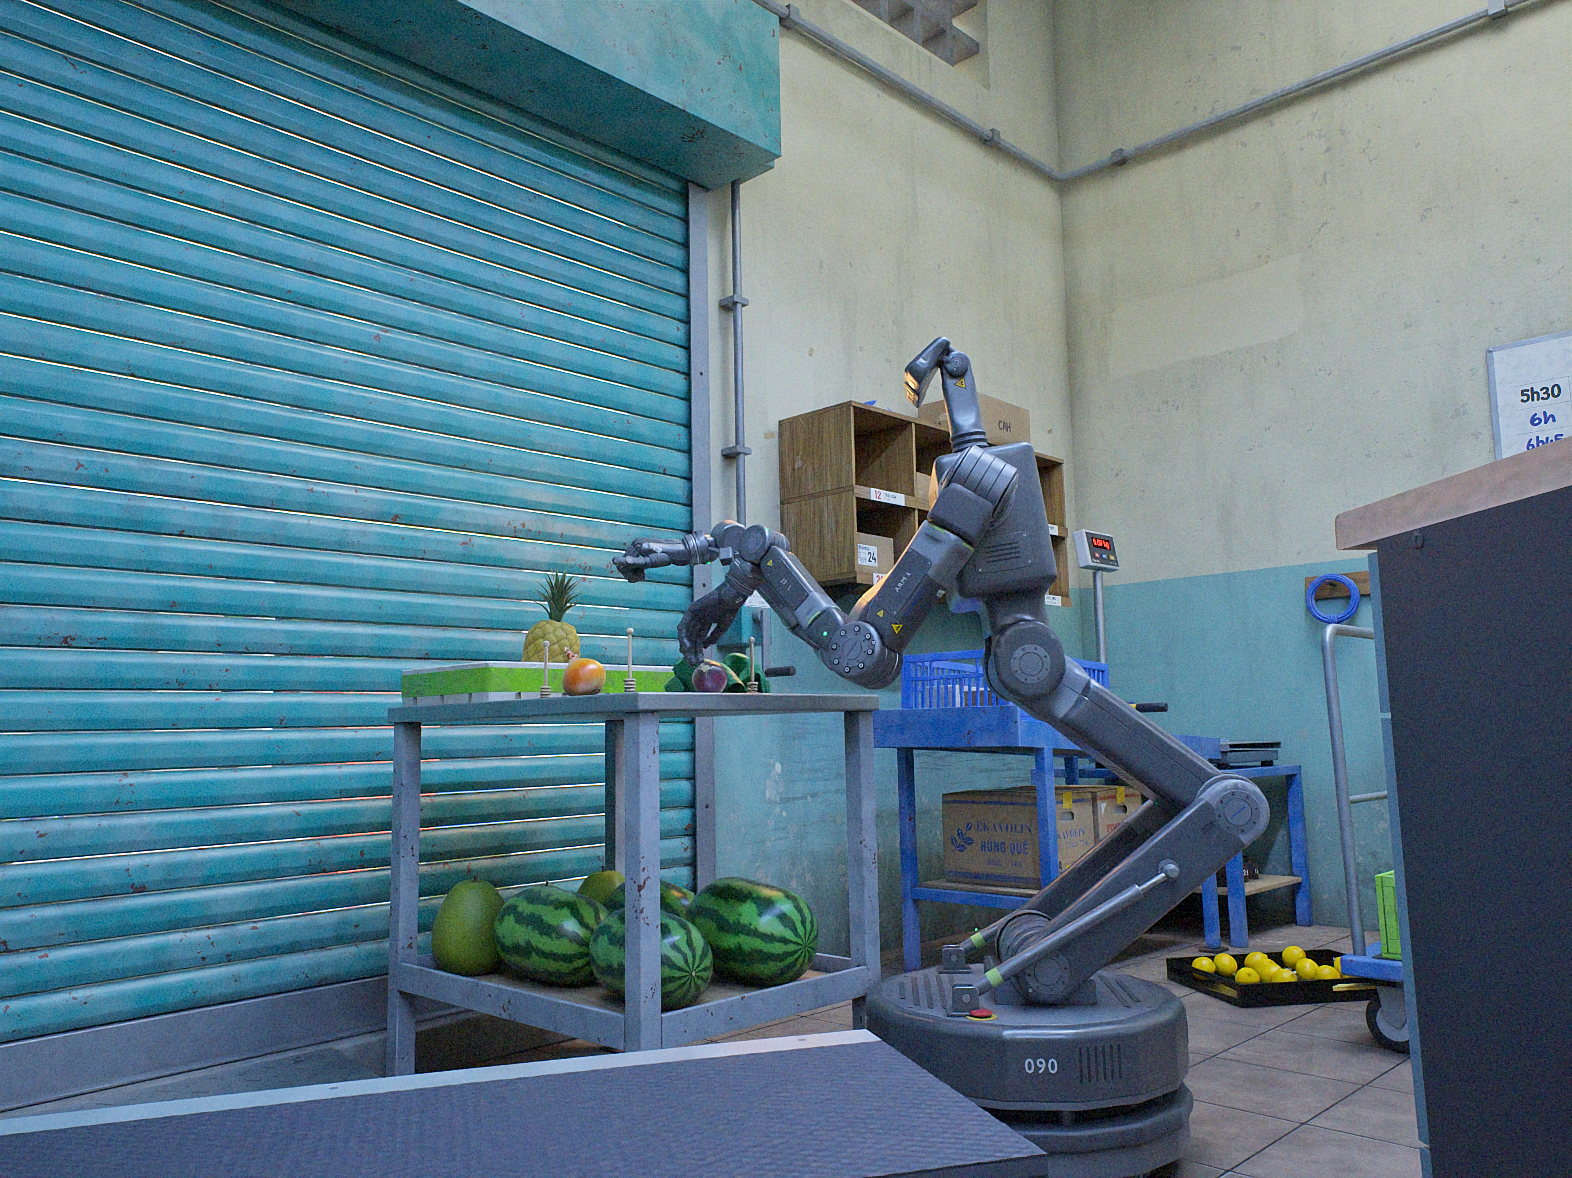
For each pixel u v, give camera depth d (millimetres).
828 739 3664
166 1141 889
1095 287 4880
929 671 3281
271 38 2547
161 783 2247
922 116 4354
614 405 3122
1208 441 4493
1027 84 4919
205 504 2361
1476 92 3942
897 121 4239
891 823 3841
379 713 2567
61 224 2221
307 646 2471
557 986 2177
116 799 2191
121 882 2184
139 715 2231
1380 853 3977
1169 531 4577
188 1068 2197
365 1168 820
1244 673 4335
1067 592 4196
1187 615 4502
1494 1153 759
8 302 2149
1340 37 4262
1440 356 3956
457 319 2804
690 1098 956
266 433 2458
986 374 4495
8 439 2135
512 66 2774
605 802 2715
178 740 2276
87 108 2274
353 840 2505
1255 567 4334
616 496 3099
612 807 2695
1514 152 3851
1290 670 4221
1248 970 3039
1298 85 4308
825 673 3684
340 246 2619
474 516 2782
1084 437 4865
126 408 2272
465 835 2687
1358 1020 2790
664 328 3269
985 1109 1791
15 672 2098
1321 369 4221
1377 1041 2607
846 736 2217
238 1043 2296
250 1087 2126
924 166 4333
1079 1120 1772
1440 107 4014
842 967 2225
